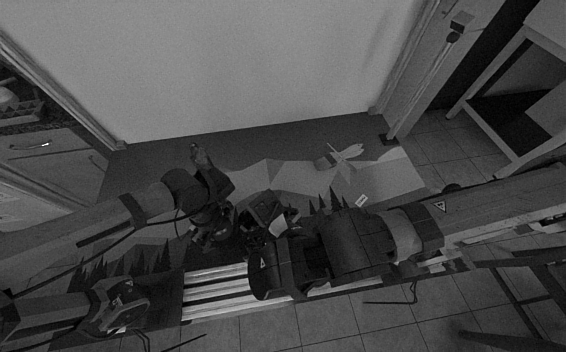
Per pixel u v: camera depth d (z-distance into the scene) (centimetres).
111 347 112.2
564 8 111.5
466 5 81.7
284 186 75.5
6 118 76.7
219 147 85.9
